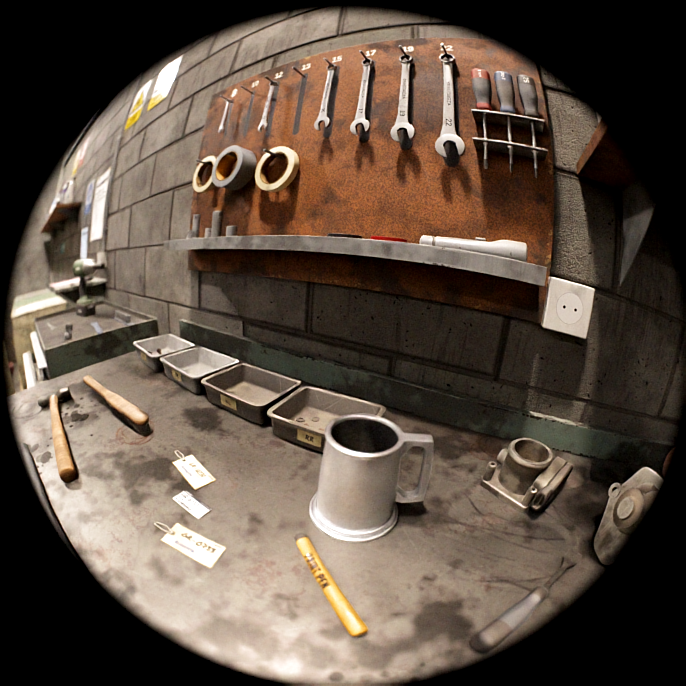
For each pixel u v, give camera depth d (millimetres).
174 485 340
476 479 410
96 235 1294
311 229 611
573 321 397
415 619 197
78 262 926
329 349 680
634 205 270
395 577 252
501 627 149
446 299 521
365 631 178
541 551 257
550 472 334
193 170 771
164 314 985
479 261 388
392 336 605
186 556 238
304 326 698
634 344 372
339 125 521
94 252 1349
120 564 190
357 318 631
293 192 609
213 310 838
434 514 345
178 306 928
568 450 455
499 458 404
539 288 437
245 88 556
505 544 282
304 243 509
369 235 558
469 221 467
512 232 437
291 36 502
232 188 646
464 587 230
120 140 1019
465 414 546
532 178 390
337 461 291
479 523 323
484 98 343
